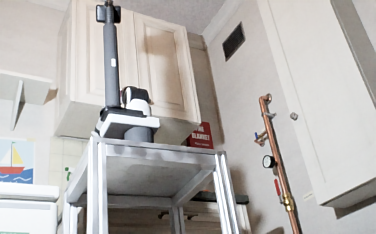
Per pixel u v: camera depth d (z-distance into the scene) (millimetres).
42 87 2109
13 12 2476
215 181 1244
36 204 1291
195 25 3033
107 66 1442
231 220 1162
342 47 1738
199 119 2264
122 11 2419
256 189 2358
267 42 2478
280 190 2182
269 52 2445
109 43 1493
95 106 1997
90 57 2133
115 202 1422
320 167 1748
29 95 2153
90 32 2222
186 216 1632
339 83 1732
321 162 1751
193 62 3027
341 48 1742
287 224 2101
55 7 2643
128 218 1514
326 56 1819
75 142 2216
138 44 2341
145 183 1390
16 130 2103
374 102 1576
